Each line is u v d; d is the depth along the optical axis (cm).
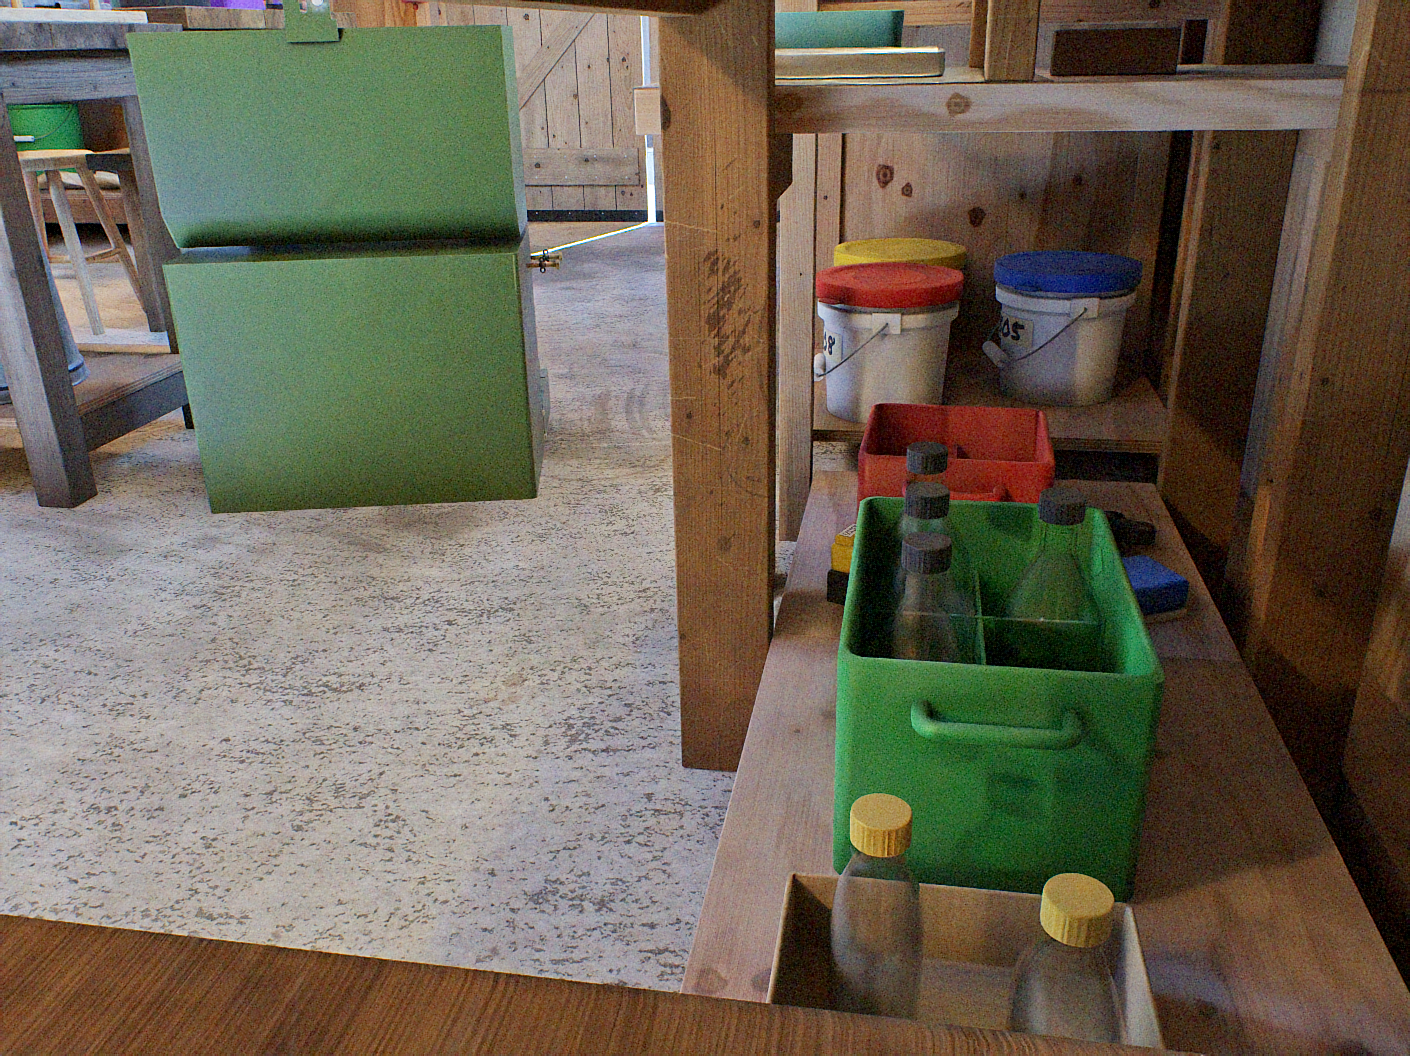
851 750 75.2
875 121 95.5
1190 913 75.8
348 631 147.7
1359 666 101.9
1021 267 173.7
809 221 153.0
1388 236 88.5
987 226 199.4
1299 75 94.3
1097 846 74.7
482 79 168.4
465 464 186.1
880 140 197.0
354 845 108.1
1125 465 198.1
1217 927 74.6
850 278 168.5
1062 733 69.0
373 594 157.5
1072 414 171.7
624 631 146.1
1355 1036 66.3
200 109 167.1
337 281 173.8
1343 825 107.3
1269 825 84.0
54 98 182.8
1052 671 70.9
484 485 187.7
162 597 158.0
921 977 70.5
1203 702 99.5
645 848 106.8
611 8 65.3
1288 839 82.5
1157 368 240.1
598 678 135.5
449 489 187.5
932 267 173.4
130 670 139.5
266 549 172.5
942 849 76.9
